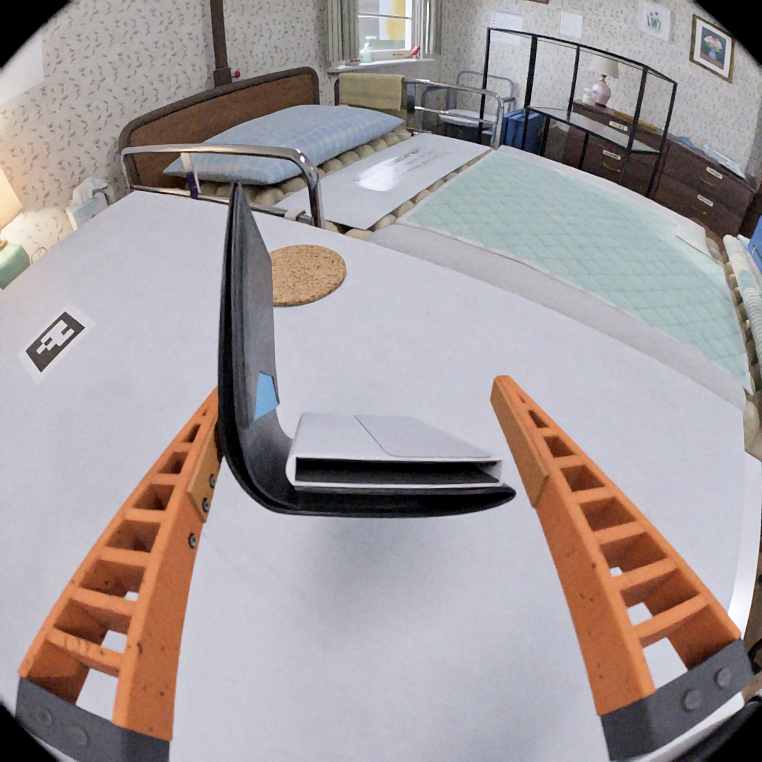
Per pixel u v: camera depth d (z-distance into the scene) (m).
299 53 1.258
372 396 0.286
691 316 0.602
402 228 0.732
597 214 0.839
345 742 0.143
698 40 0.952
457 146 1.120
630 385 0.293
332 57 1.332
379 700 0.160
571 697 0.151
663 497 0.227
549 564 0.206
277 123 0.925
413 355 0.311
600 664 0.051
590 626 0.058
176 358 0.310
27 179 0.652
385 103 1.289
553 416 0.274
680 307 0.615
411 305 0.349
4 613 0.149
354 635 0.184
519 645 0.177
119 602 0.052
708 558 0.192
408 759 0.136
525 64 1.856
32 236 0.765
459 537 0.220
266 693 0.159
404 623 0.189
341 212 0.783
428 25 1.710
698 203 1.520
